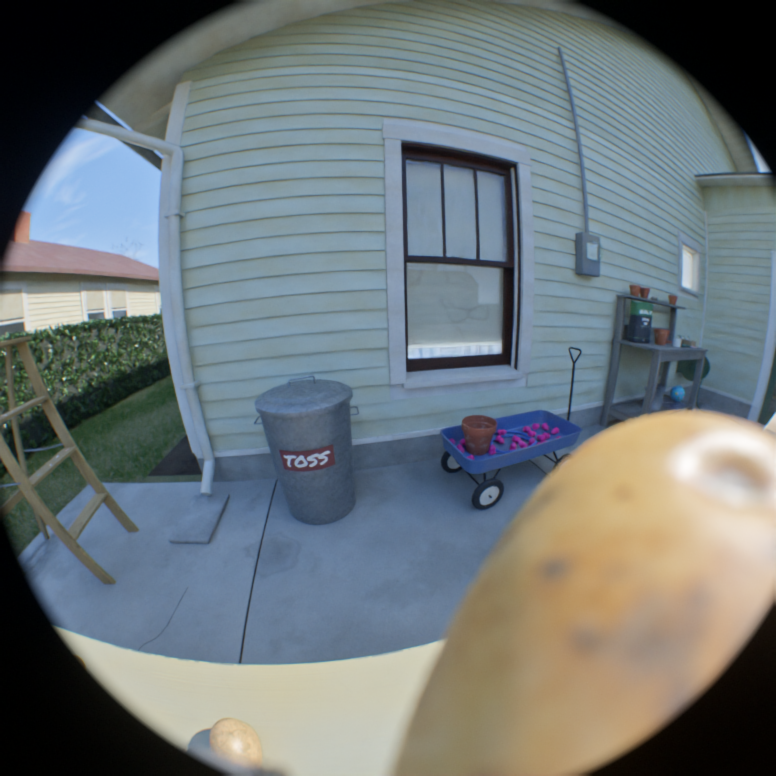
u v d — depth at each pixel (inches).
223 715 4.57
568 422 66.21
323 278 57.75
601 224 70.30
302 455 46.27
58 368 77.74
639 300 79.20
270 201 49.50
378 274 60.47
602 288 77.09
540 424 74.35
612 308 80.26
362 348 64.24
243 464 64.46
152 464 65.71
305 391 48.21
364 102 46.12
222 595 33.34
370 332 63.97
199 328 53.40
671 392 87.98
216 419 60.17
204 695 5.04
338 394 49.18
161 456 73.21
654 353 67.21
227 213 47.54
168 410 112.70
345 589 38.07
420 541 48.66
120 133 26.15
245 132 41.88
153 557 36.68
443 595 36.95
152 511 48.77
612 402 87.26
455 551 45.81
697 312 98.11
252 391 60.56
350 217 55.04
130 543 37.96
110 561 31.93
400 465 75.00
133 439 81.08
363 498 61.46
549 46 45.97
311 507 50.62
